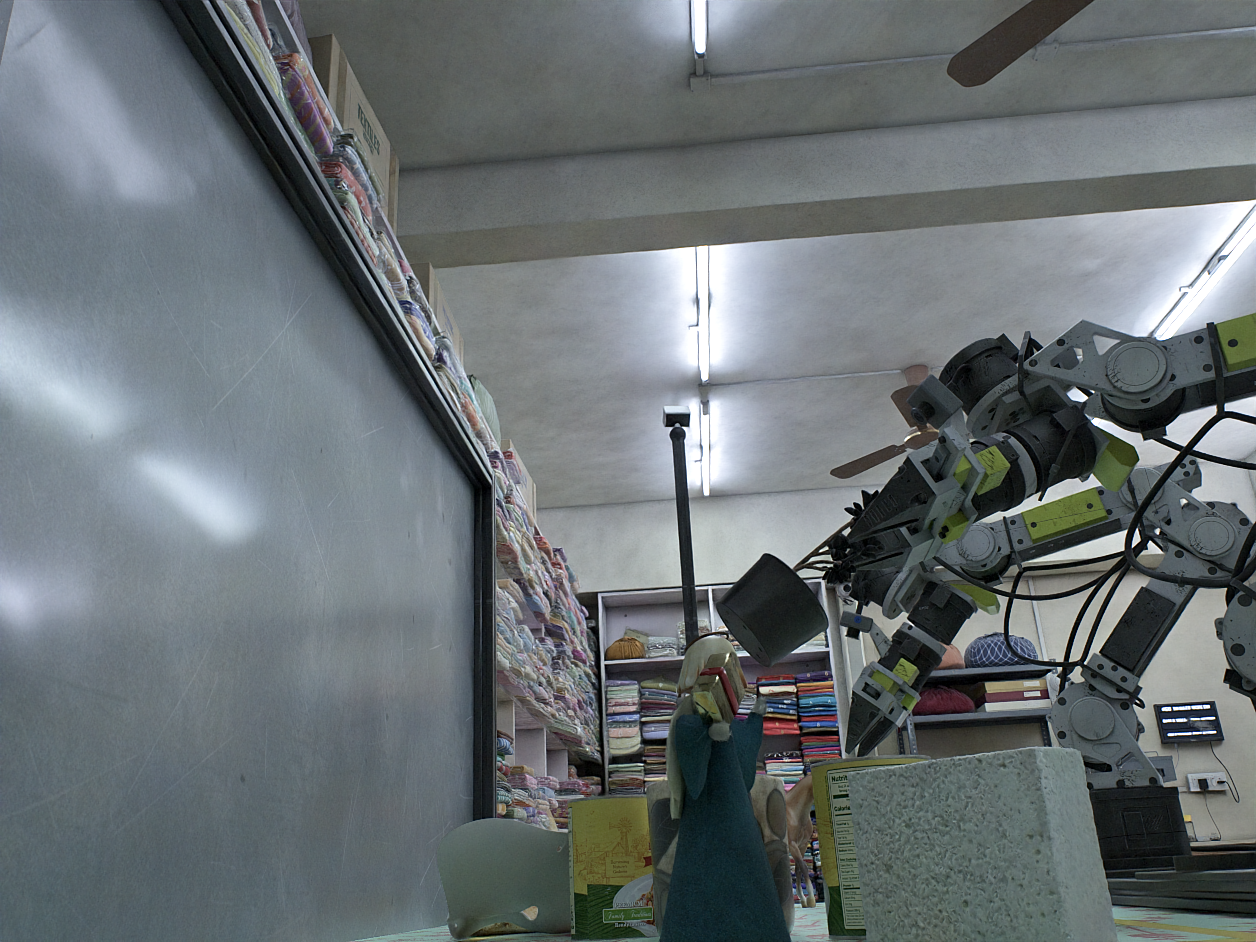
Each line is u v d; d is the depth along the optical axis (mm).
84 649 604
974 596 1213
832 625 6671
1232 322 785
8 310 560
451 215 3449
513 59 3083
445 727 1399
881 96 3308
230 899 758
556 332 4610
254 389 869
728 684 531
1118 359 813
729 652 568
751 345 4812
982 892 474
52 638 576
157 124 739
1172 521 1121
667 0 2905
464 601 1566
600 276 4204
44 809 558
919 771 511
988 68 2708
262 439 877
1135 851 1039
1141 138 3363
